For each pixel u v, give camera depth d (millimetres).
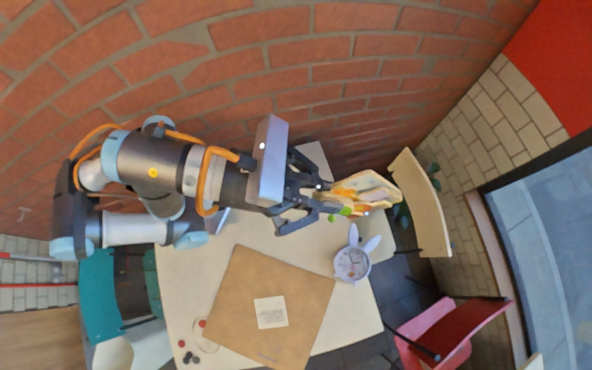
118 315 534
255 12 268
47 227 627
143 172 155
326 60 413
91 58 210
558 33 228
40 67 159
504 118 510
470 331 401
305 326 478
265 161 156
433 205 560
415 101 648
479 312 457
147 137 162
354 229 543
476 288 787
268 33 313
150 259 800
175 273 528
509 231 1259
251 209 213
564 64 250
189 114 440
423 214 621
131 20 195
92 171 226
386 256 814
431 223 577
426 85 566
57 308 674
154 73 302
